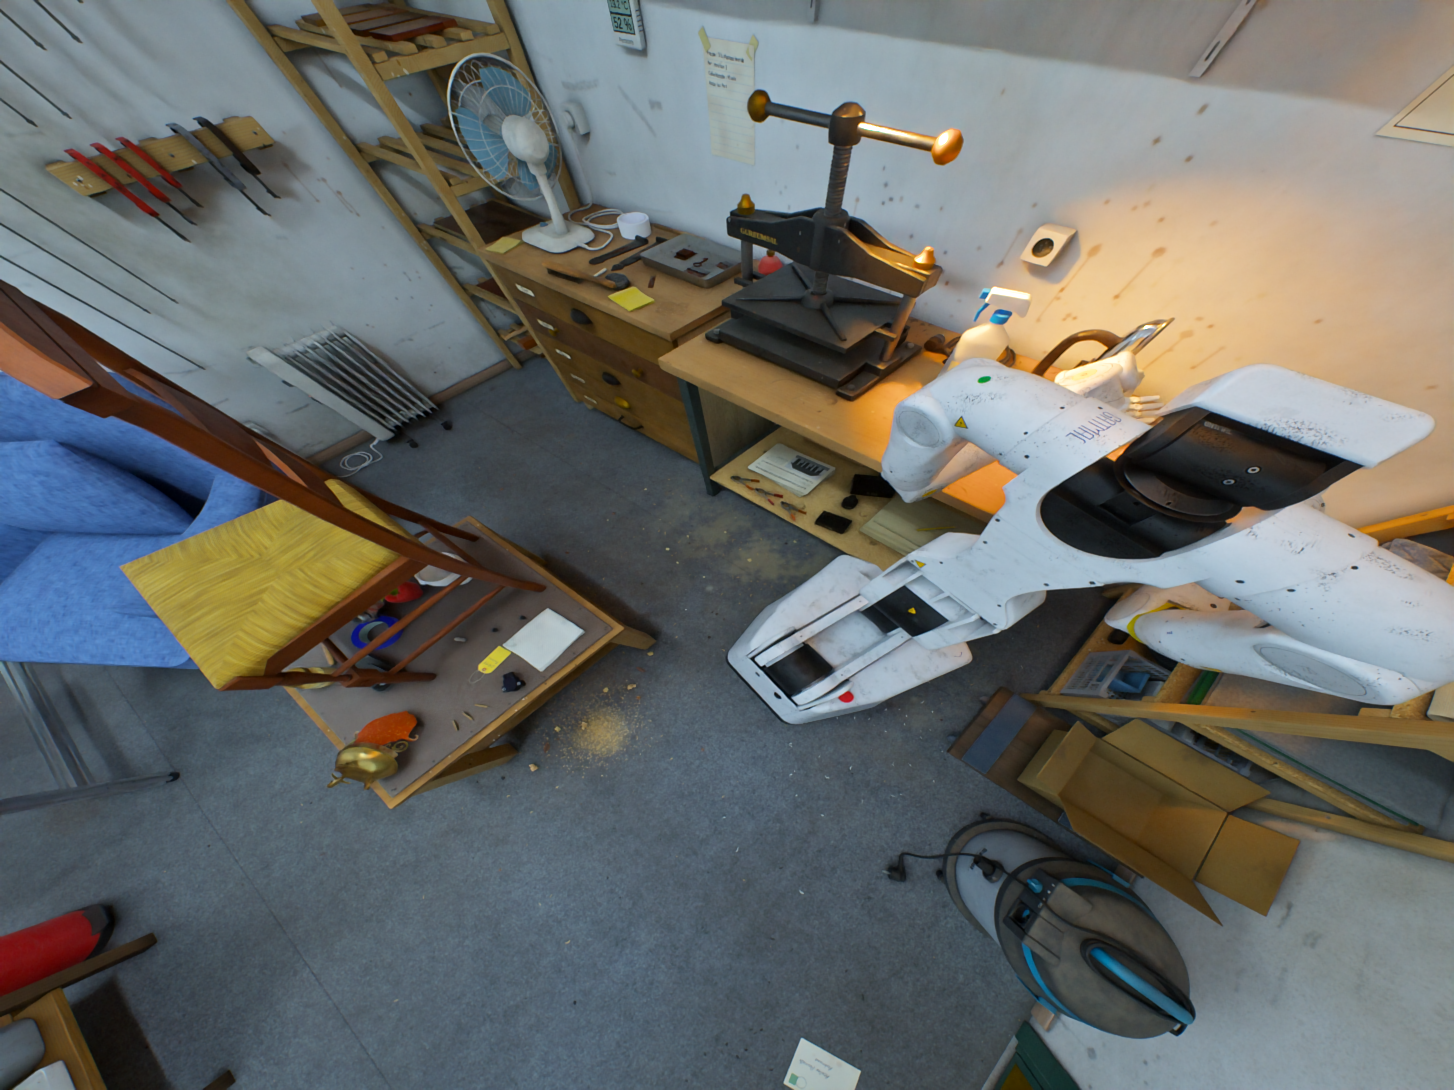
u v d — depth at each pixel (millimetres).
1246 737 885
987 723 1278
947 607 675
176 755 1401
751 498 1598
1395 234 594
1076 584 445
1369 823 850
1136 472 350
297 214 1381
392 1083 1032
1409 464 793
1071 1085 889
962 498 830
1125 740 1072
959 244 917
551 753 1372
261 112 1198
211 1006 1107
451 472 1946
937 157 592
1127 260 781
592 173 1345
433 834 1275
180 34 1041
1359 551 291
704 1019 1070
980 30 655
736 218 846
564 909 1182
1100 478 382
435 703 1032
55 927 1121
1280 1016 764
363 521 631
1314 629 315
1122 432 348
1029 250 828
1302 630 322
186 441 429
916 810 1270
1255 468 299
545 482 1903
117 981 1135
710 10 826
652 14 888
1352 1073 665
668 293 1168
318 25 1077
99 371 389
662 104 1034
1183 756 1030
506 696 1035
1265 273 696
